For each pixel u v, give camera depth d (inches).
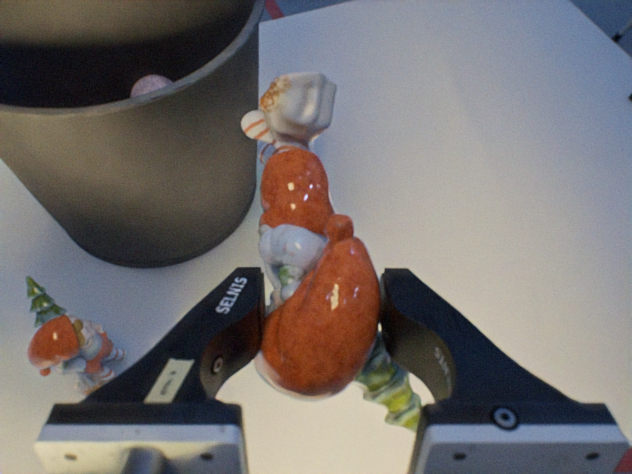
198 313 6.12
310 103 7.65
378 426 20.24
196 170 18.60
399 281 6.70
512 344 22.17
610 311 23.12
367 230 24.95
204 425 4.38
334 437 19.97
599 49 32.50
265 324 6.82
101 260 23.65
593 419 4.47
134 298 22.73
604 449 4.36
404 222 25.26
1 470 19.01
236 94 17.68
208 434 4.31
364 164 27.07
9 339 21.59
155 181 17.90
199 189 19.62
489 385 5.23
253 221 25.01
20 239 24.09
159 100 15.03
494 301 23.20
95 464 4.43
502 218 25.56
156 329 22.02
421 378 6.41
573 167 27.41
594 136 28.62
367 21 33.22
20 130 15.13
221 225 23.05
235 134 19.16
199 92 15.84
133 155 16.41
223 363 6.19
